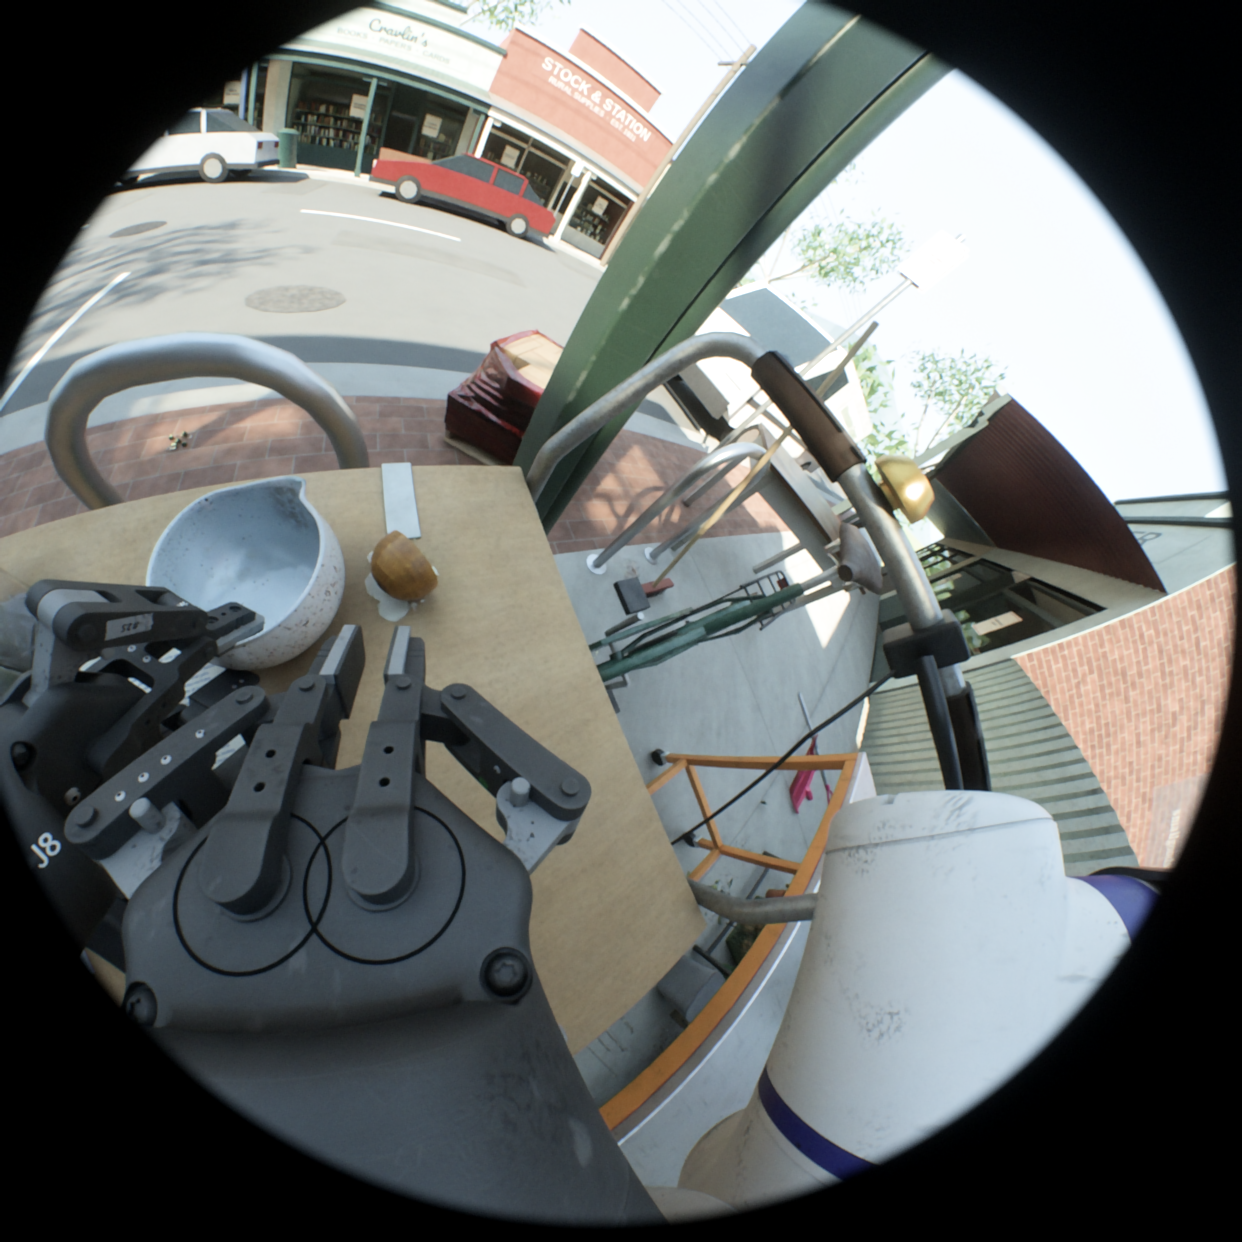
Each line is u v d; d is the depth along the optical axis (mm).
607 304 278
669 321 296
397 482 238
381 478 232
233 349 127
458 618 227
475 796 179
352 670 91
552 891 171
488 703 86
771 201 152
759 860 700
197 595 102
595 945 161
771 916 167
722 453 765
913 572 139
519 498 310
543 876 174
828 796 1643
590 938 163
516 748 74
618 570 1401
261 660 105
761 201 153
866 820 74
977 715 110
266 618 137
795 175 121
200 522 96
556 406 407
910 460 125
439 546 241
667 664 1328
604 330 294
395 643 100
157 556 70
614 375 362
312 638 133
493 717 82
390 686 79
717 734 1320
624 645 1242
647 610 1397
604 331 294
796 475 1314
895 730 2056
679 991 580
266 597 141
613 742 254
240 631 91
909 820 60
